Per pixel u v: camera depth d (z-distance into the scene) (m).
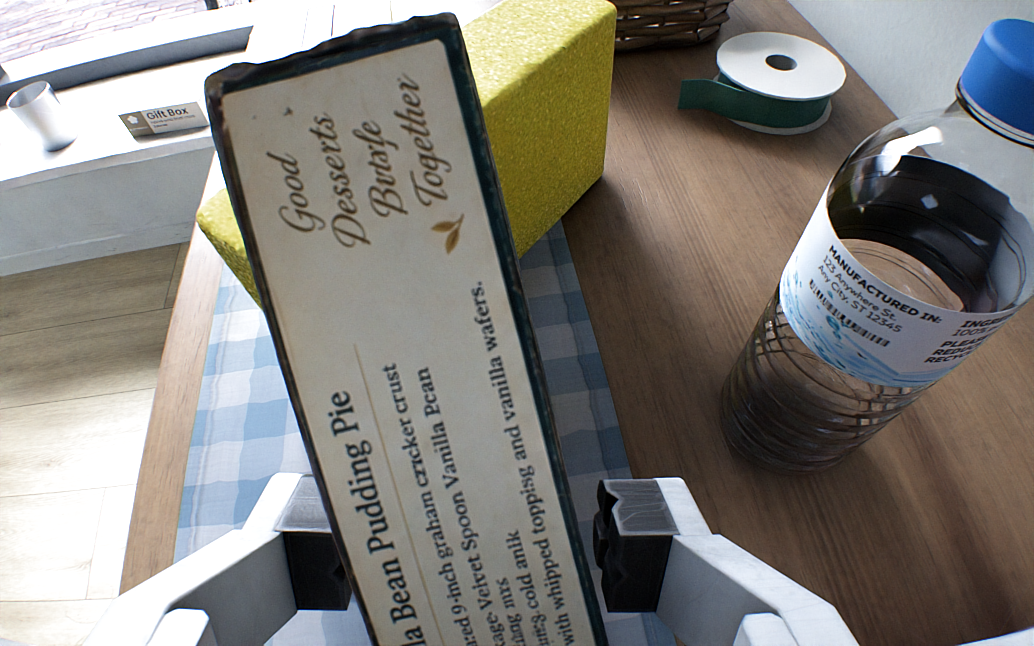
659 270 0.288
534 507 0.075
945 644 0.181
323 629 0.200
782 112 0.334
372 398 0.074
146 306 1.457
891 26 0.340
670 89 0.376
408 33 0.070
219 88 0.070
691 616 0.084
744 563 0.079
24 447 1.232
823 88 0.325
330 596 0.089
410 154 0.071
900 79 0.344
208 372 0.268
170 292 1.479
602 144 0.303
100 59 1.181
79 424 1.261
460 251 0.072
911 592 0.193
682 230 0.302
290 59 0.071
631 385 0.251
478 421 0.074
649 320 0.270
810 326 0.152
